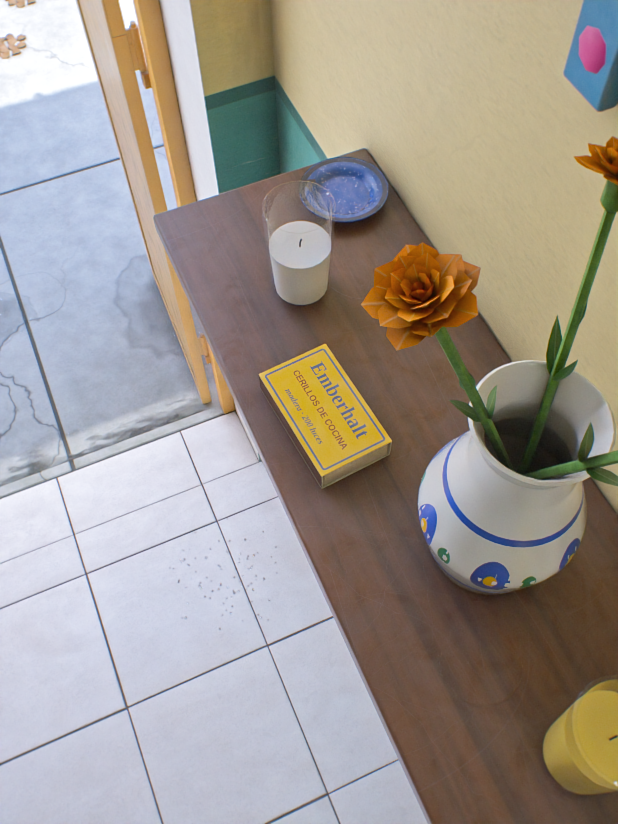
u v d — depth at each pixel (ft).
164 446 6.483
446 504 1.728
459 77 2.051
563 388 1.586
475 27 1.902
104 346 6.991
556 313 2.022
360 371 2.318
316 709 5.445
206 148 3.779
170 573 5.943
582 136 1.676
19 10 9.442
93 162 8.147
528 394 1.618
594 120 1.622
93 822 5.118
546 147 1.808
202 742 5.348
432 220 2.510
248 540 6.066
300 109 3.325
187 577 5.925
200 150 3.939
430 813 1.740
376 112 2.615
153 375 6.832
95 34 4.721
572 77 1.566
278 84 3.482
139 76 8.817
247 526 6.123
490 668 1.890
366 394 2.278
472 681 1.876
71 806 5.166
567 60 1.561
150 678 5.561
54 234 7.659
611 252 1.724
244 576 5.923
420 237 2.575
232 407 6.594
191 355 6.020
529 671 1.886
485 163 2.083
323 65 2.905
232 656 5.630
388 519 2.084
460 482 1.674
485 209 2.170
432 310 1.072
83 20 5.107
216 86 3.410
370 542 2.053
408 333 1.094
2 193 7.952
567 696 1.857
